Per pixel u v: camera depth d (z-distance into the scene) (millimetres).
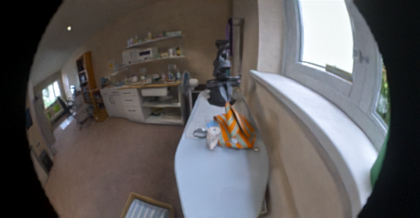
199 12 1515
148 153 1457
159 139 1735
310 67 401
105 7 750
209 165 378
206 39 1775
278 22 505
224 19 1557
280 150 392
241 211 223
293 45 510
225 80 494
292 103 276
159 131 1918
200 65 2023
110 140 1598
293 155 298
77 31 772
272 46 602
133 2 1071
